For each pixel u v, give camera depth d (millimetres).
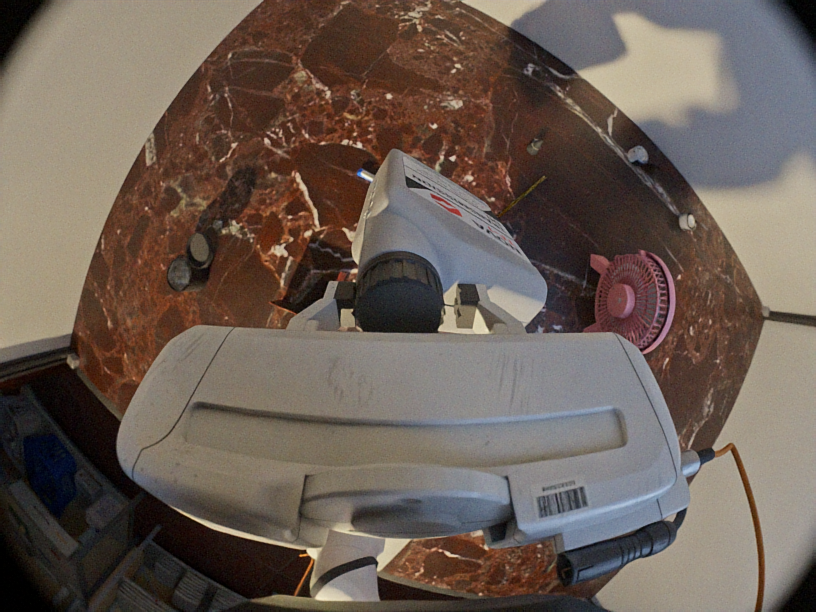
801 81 141
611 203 576
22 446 774
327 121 516
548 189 561
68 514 961
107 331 497
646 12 292
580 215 571
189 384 87
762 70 200
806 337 468
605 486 66
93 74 245
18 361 299
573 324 585
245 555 1414
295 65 499
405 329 138
